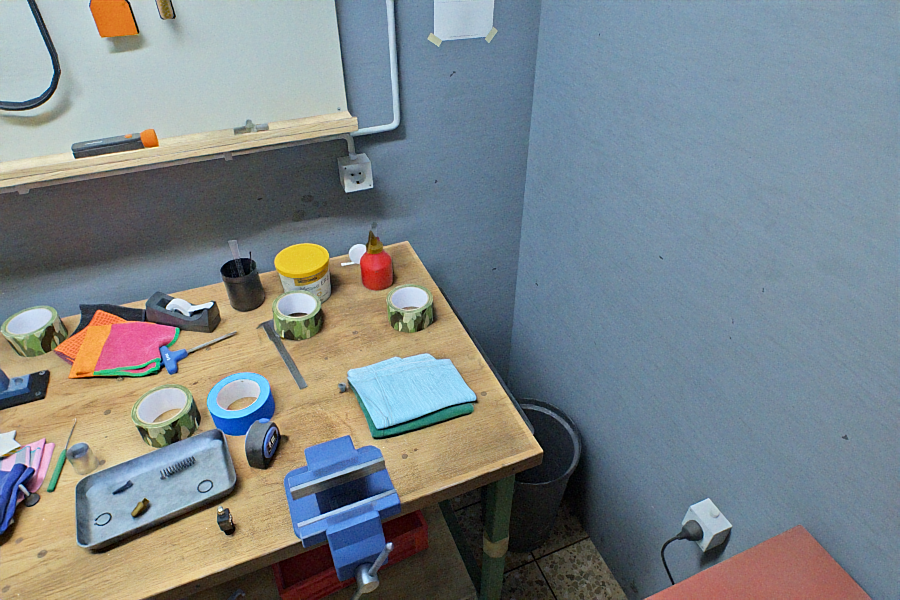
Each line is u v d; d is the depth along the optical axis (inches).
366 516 31.25
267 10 44.43
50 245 49.28
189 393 41.70
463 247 67.30
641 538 60.32
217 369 46.74
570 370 66.10
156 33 42.53
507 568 69.42
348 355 47.96
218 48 44.67
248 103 47.91
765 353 38.74
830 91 30.34
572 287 60.98
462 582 60.01
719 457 45.68
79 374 45.67
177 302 49.54
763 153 35.08
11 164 43.17
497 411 43.24
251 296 51.62
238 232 55.25
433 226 63.81
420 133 56.50
